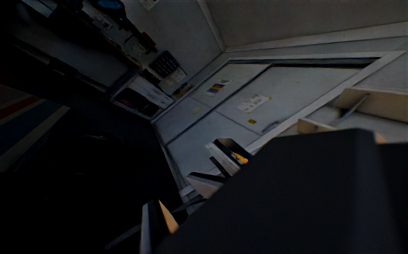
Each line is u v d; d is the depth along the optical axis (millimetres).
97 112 1335
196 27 1879
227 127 1273
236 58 1874
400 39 813
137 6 1486
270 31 1435
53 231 429
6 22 1211
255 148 911
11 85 874
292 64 1260
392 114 596
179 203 953
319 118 808
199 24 1868
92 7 1357
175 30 1800
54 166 528
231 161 348
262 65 1489
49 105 945
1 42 1273
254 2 1281
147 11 1549
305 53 1196
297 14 1132
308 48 1212
